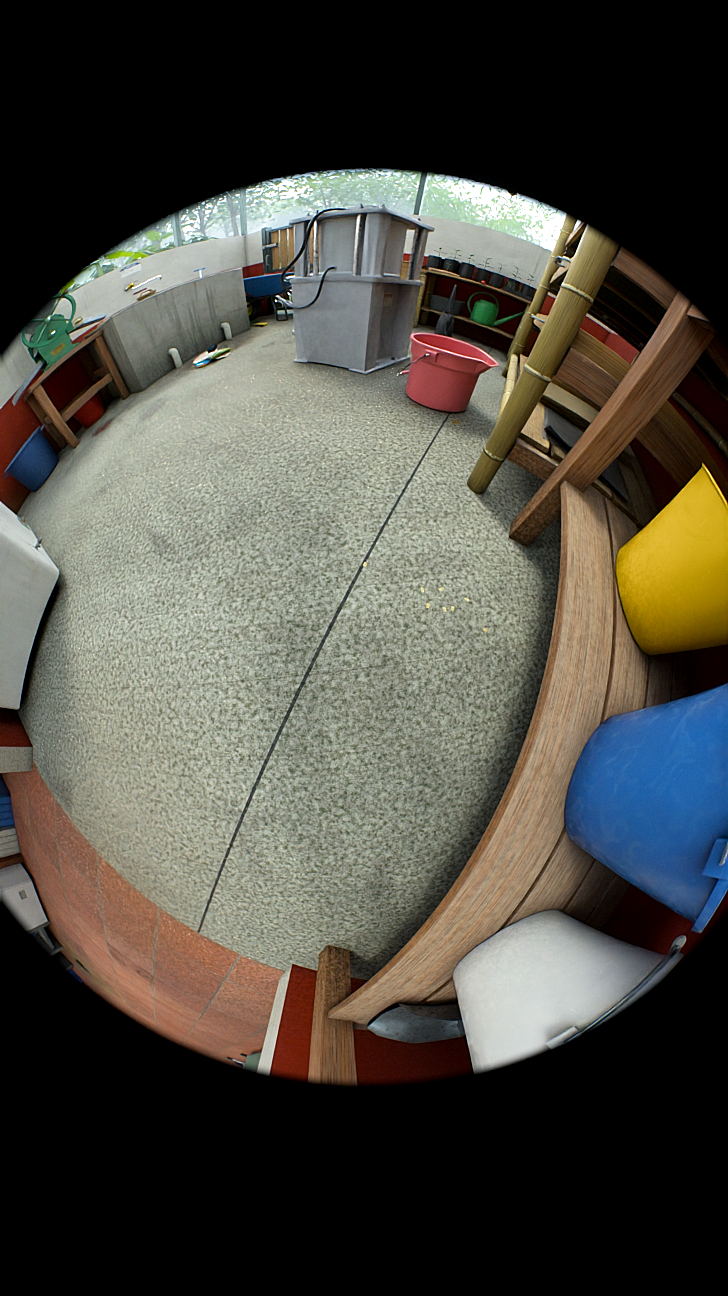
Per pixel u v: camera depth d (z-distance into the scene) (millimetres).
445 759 466
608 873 188
